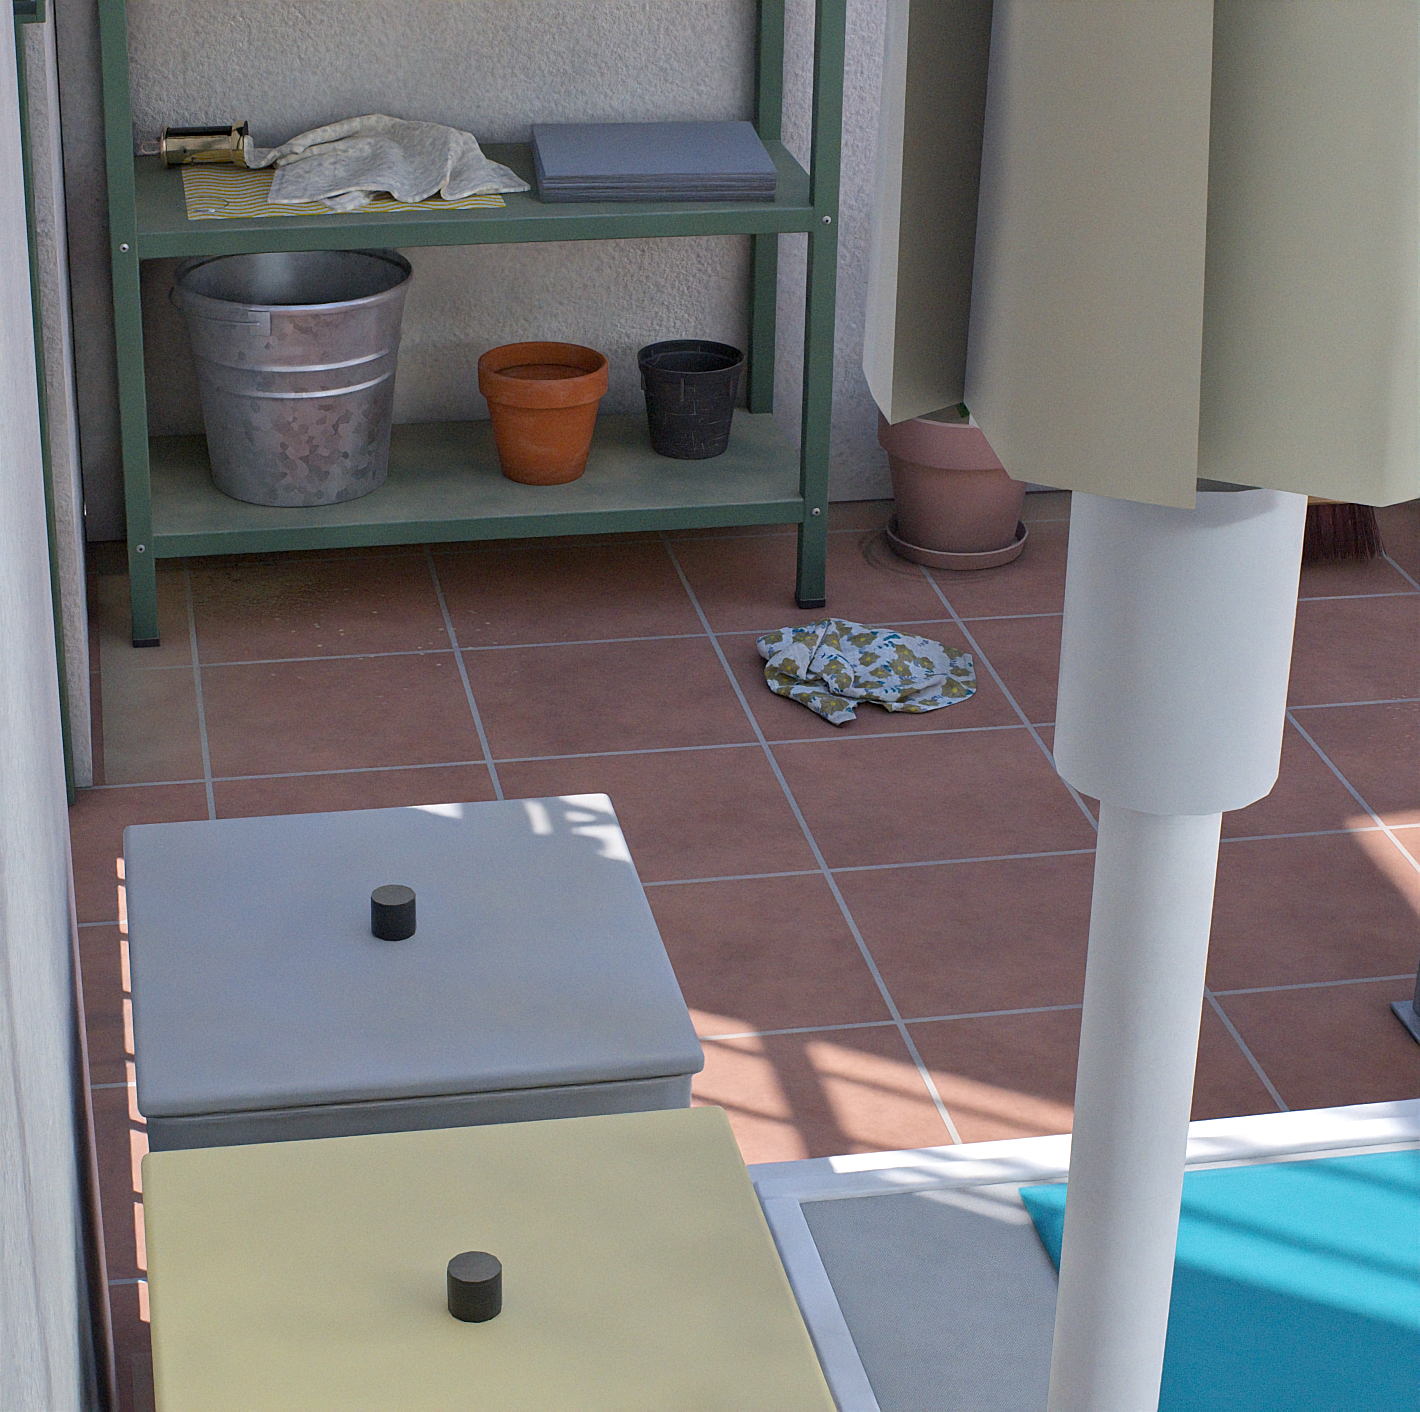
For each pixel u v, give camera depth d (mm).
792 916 3010
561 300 3845
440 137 3557
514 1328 1543
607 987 1856
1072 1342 888
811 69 3781
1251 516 761
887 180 741
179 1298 1558
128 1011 2818
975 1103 2705
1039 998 2874
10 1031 1112
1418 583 3823
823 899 3043
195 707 3420
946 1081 2738
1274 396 704
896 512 3879
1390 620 3713
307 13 3632
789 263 3882
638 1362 1520
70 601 3141
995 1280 1915
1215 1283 1909
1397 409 696
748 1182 1669
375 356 3546
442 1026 1811
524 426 3626
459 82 3703
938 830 3184
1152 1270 872
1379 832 3197
